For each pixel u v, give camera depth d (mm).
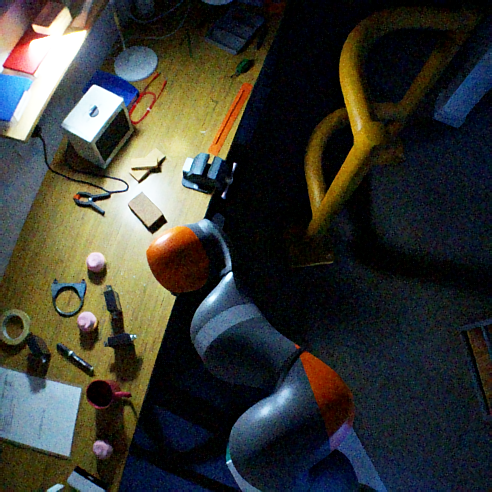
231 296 797
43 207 1368
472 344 2187
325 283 2217
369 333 2196
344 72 1278
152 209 1382
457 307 2281
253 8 1620
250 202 2249
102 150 1326
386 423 2121
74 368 1288
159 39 1541
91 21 1020
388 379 2164
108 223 1386
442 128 2487
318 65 2465
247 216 2233
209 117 1499
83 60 1357
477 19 1371
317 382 715
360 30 1303
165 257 826
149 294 1360
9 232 1279
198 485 1959
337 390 715
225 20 1587
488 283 2332
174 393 2028
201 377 2058
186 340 2081
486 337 2000
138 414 1288
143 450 1958
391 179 2374
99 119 1240
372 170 2370
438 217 2367
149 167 1409
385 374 2167
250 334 755
